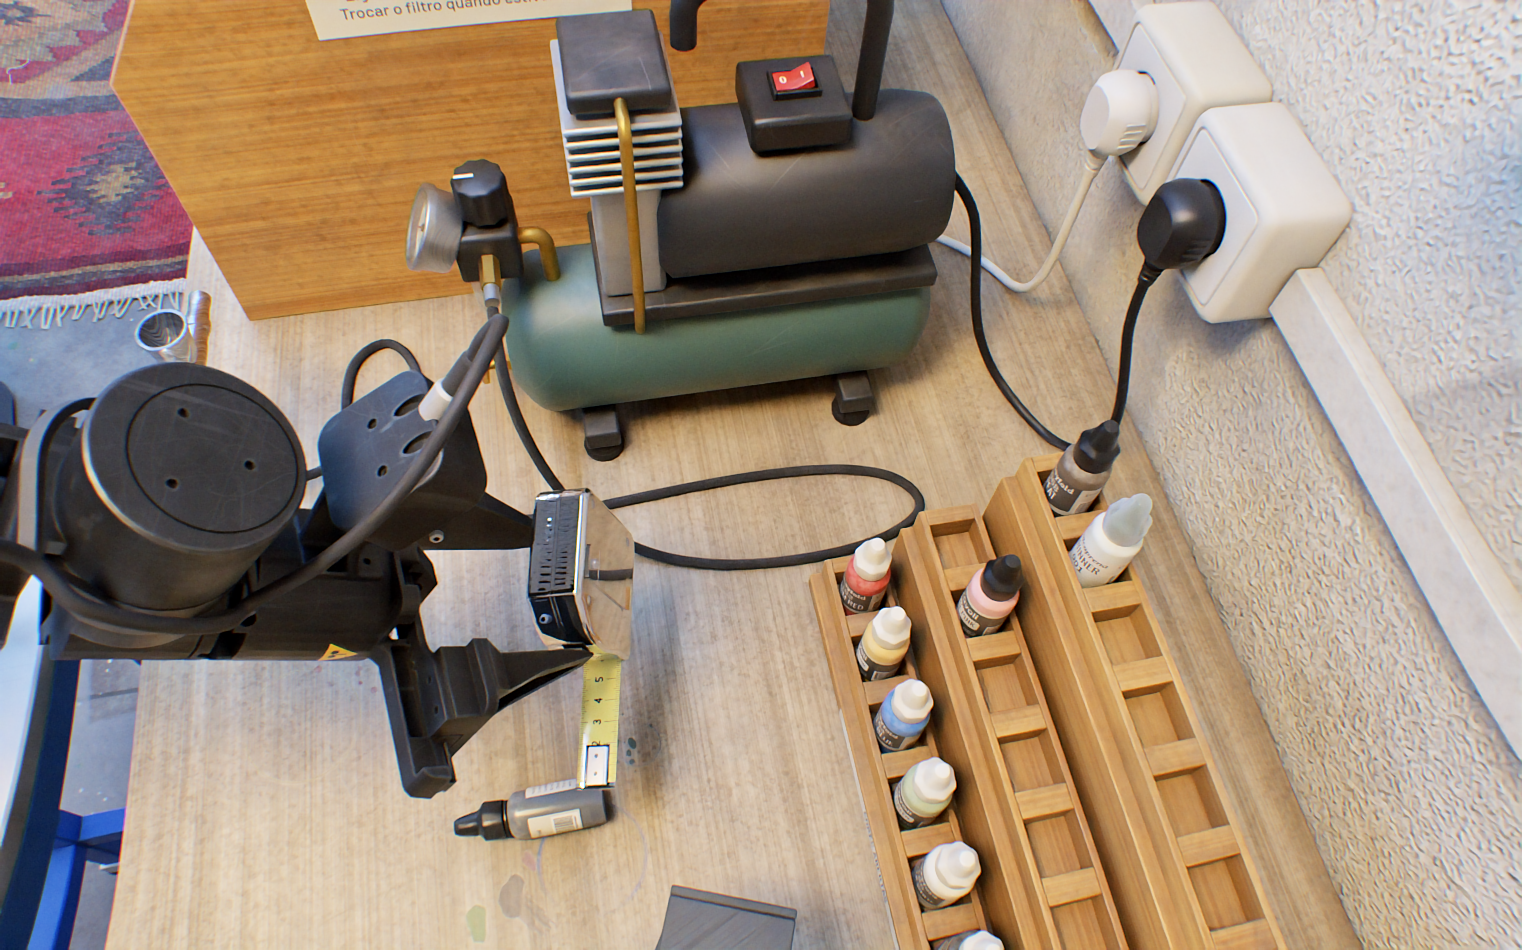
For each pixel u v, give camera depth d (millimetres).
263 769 539
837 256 553
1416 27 417
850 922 518
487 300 517
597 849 529
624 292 557
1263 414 558
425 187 516
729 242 520
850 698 566
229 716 552
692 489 637
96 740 1270
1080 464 484
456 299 710
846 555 625
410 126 582
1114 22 619
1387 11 430
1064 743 510
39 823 525
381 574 366
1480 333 407
